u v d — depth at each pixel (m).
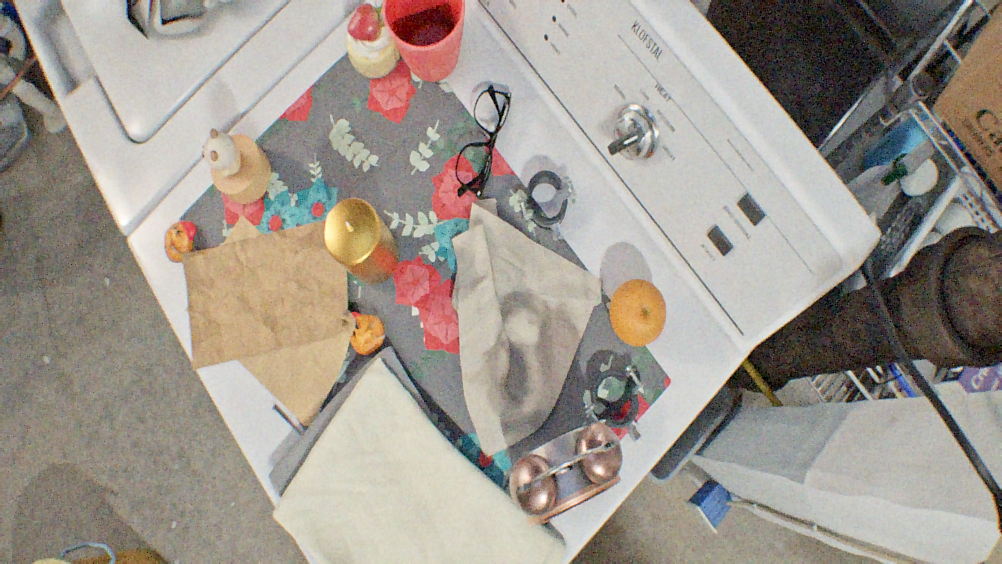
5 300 1.701
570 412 0.708
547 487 0.556
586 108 0.724
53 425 1.625
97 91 0.803
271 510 1.572
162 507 1.578
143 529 1.567
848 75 1.766
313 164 0.774
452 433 0.706
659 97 0.644
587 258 0.743
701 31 0.605
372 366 0.687
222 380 0.726
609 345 0.721
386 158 0.773
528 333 0.711
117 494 1.586
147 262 0.756
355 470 0.674
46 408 1.635
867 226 0.563
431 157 0.772
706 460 1.267
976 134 0.673
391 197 0.763
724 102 0.594
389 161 0.772
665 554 1.528
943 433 0.589
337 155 0.776
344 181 0.769
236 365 0.729
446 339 0.727
